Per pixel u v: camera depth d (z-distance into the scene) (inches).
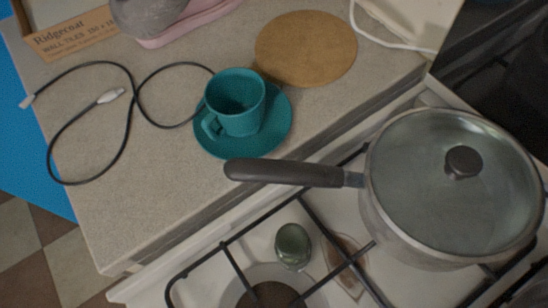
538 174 14.15
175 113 21.63
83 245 54.51
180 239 19.96
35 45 23.25
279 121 20.40
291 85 21.75
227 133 20.44
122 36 25.39
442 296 16.89
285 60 22.56
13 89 35.07
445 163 13.33
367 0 23.98
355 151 20.39
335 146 19.51
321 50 22.74
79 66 24.01
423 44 21.79
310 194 19.95
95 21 24.08
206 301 17.61
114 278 51.68
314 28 23.76
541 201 13.58
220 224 17.86
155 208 18.67
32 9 25.54
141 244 17.80
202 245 18.28
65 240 55.14
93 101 22.62
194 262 18.02
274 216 19.49
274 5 25.73
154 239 18.01
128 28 22.26
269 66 22.42
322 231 18.31
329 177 14.93
